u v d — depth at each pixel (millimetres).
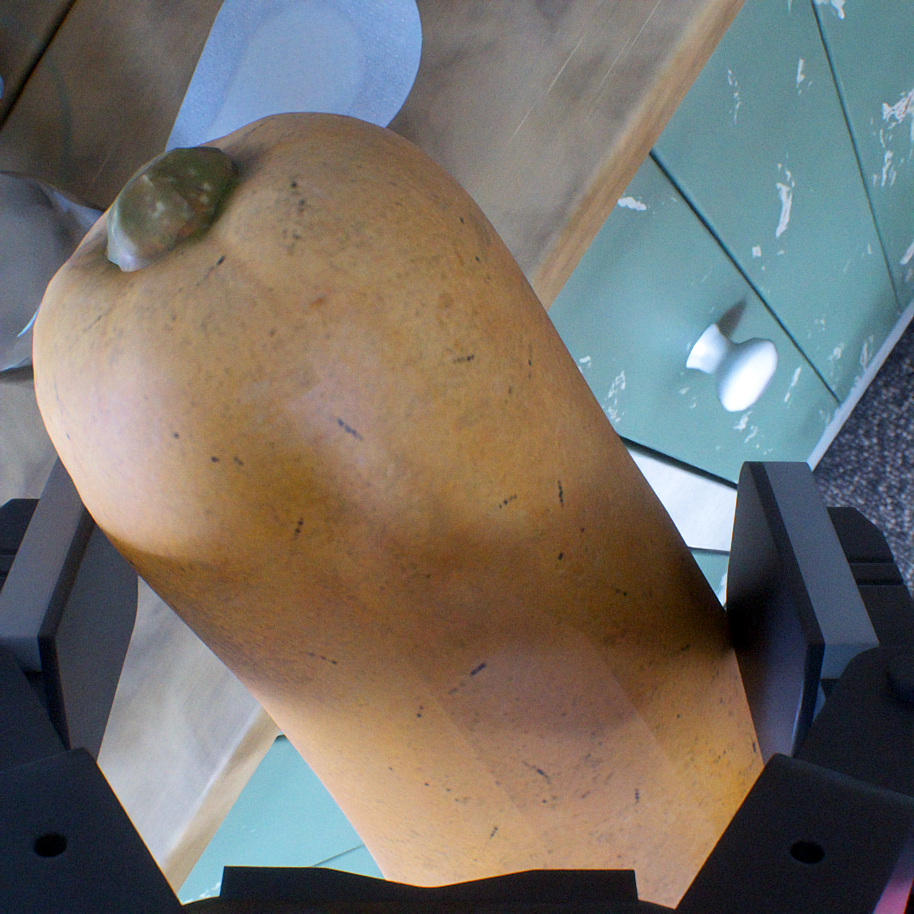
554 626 157
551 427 153
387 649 152
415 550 146
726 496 900
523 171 369
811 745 131
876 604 157
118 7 405
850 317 910
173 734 386
